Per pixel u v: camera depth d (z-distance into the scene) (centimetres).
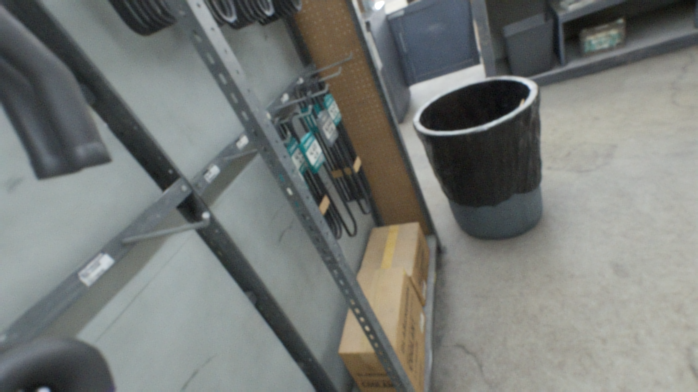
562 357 140.1
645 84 263.6
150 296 78.8
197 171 94.9
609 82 282.2
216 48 65.3
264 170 119.7
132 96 83.4
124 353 73.1
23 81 56.0
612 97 264.8
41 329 59.9
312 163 107.6
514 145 161.8
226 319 95.4
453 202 194.6
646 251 163.0
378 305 134.8
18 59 51.0
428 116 198.0
